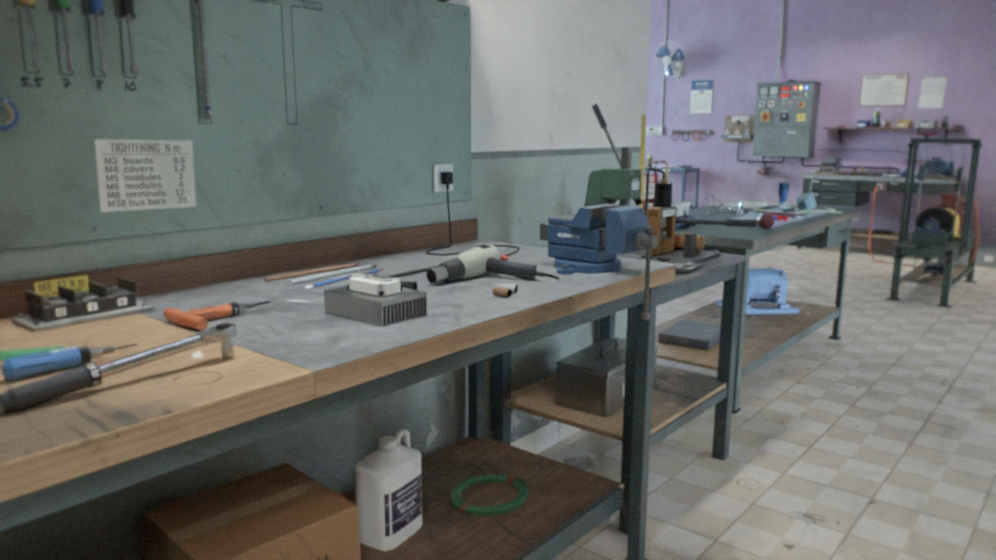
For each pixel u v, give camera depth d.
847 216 4.227
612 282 1.794
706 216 4.025
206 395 1.031
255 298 1.618
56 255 1.522
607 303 1.874
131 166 1.594
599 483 2.235
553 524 2.003
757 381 3.824
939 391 3.683
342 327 1.384
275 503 1.621
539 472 2.306
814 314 4.398
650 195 7.803
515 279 1.827
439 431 2.506
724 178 9.051
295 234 1.961
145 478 0.999
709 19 8.868
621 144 3.163
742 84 8.738
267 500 1.634
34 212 1.463
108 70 1.534
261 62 1.798
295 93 1.881
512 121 2.587
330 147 1.986
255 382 1.084
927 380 3.844
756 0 8.491
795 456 2.949
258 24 1.778
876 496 2.629
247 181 1.811
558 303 1.623
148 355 1.090
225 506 1.609
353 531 1.617
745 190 8.910
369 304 1.403
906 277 5.761
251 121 1.798
